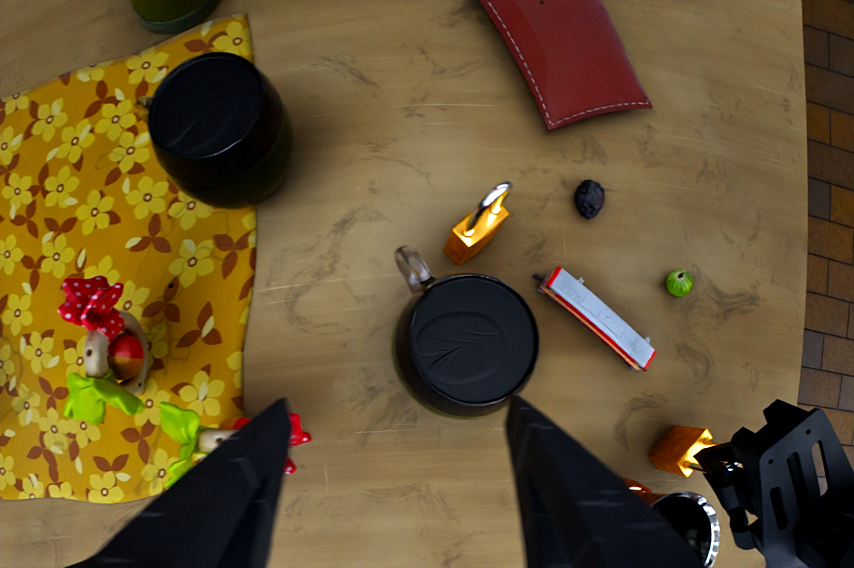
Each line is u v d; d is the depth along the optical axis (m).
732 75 0.158
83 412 0.259
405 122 0.217
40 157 0.230
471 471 0.318
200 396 0.311
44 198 0.246
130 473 0.340
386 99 0.210
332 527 0.346
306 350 0.294
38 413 0.324
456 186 0.235
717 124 0.178
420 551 0.347
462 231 0.220
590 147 0.207
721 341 0.250
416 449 0.316
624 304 0.253
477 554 0.344
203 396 0.311
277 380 0.304
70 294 0.212
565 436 0.073
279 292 0.278
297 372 0.301
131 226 0.258
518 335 0.206
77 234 0.260
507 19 0.159
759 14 0.130
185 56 0.197
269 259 0.268
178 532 0.068
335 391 0.304
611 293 0.252
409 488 0.328
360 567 0.357
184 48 0.194
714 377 0.262
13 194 0.243
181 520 0.070
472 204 0.239
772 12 0.127
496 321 0.204
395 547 0.348
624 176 0.212
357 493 0.333
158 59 0.197
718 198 0.204
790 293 0.221
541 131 0.208
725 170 0.193
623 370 0.274
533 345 0.207
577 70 0.163
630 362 0.260
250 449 0.083
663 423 0.284
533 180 0.225
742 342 0.246
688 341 0.255
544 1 0.141
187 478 0.078
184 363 0.302
